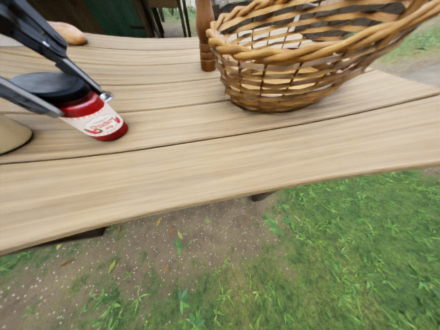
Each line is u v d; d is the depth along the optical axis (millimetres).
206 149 213
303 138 221
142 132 240
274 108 244
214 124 249
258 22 286
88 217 158
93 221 156
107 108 204
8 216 165
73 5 2421
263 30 297
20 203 172
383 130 222
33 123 250
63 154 212
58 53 177
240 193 171
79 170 196
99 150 217
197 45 494
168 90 325
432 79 1521
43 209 167
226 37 251
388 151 200
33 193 178
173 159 203
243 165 193
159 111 276
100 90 204
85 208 164
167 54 450
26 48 405
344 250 733
